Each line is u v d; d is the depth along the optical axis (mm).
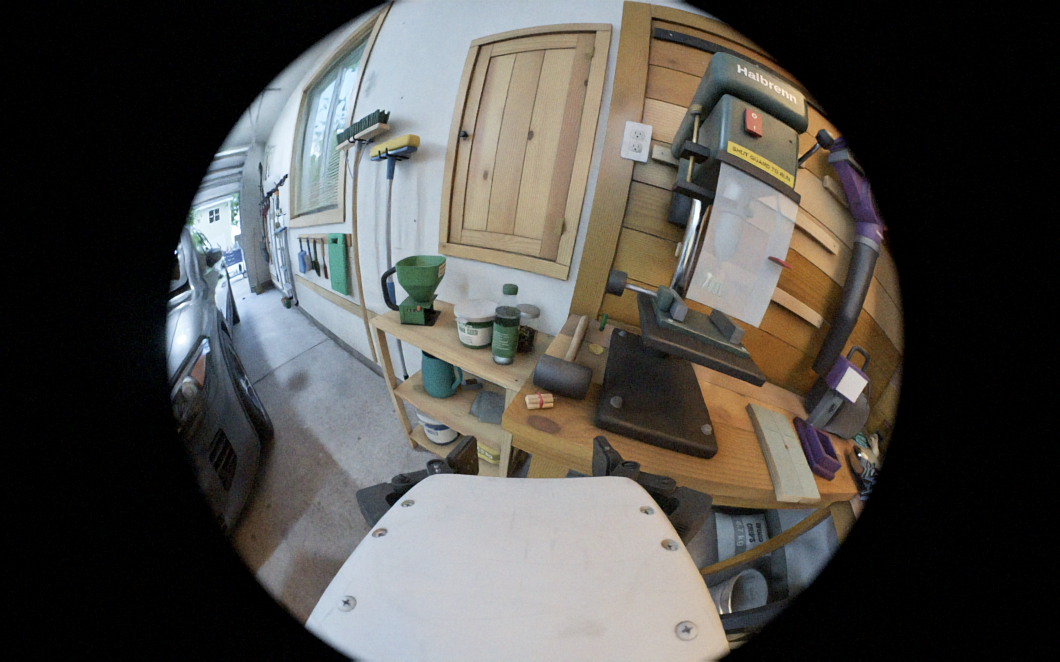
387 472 910
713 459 271
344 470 822
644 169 446
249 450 385
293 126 760
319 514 565
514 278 744
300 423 922
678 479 258
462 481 81
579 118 442
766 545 332
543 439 312
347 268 1105
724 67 72
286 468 650
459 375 793
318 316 1663
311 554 380
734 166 139
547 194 588
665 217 484
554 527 51
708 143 173
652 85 307
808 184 230
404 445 1080
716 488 240
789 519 510
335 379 1331
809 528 211
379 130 557
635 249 554
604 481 81
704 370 515
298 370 1267
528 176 579
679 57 216
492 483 81
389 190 670
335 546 480
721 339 247
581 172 511
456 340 663
